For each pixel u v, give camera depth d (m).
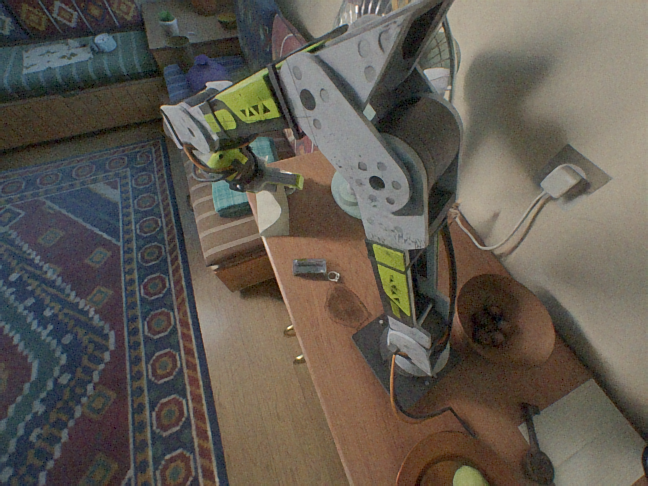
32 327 1.222
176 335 1.226
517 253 0.520
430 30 0.131
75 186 1.654
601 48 0.317
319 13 0.946
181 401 1.096
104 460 0.991
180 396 1.105
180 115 0.275
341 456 0.387
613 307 0.397
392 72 0.163
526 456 0.385
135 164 1.767
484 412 0.420
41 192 1.620
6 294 1.295
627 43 0.297
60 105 1.662
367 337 0.457
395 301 0.261
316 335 0.471
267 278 1.323
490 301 0.500
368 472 0.377
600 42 0.316
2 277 1.338
